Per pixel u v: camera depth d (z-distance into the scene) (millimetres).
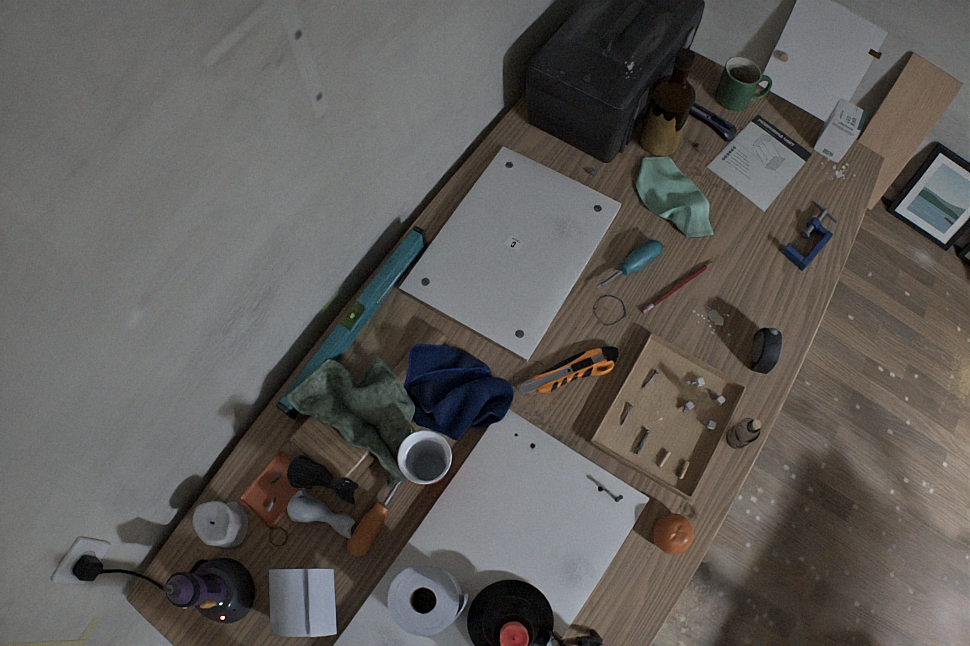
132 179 594
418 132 1081
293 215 895
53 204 518
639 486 1022
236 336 927
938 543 1656
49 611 791
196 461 1000
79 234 565
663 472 1026
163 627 932
